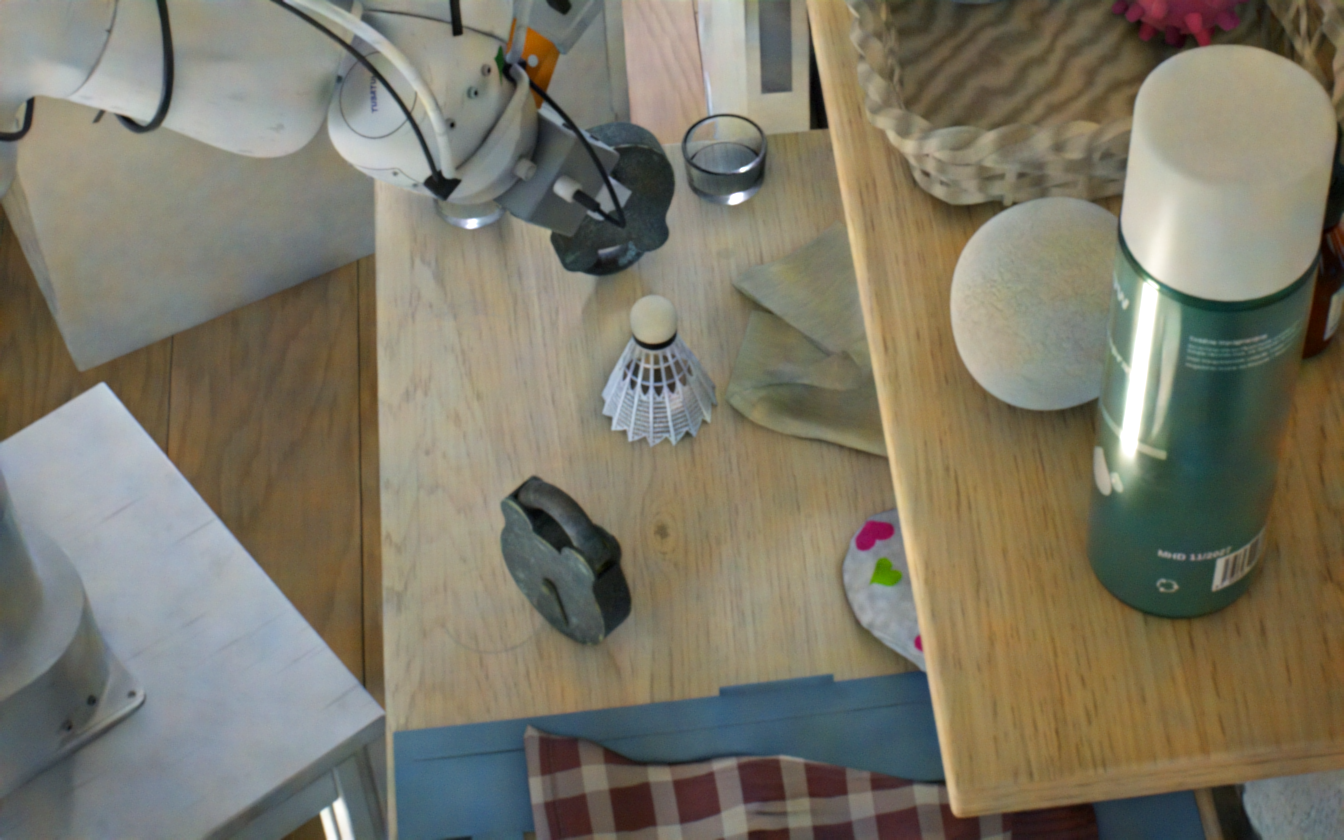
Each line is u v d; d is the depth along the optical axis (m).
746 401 1.526
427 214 1.656
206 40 1.261
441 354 1.576
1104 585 0.869
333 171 2.739
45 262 2.626
